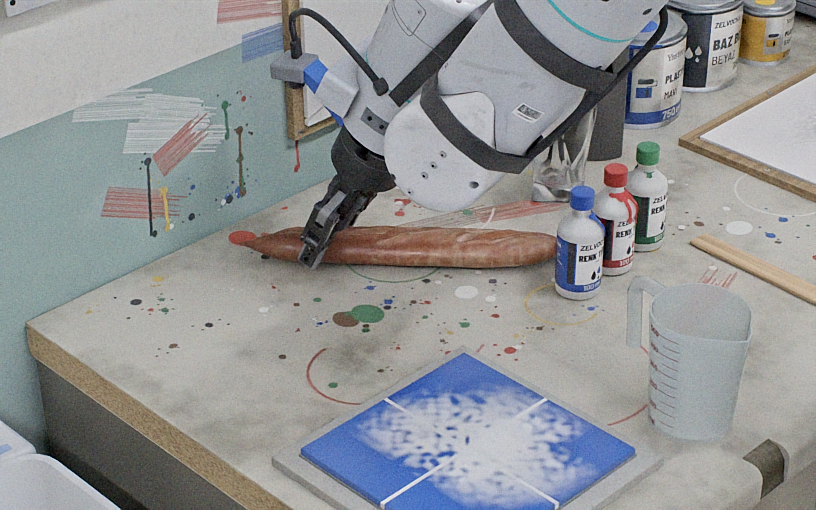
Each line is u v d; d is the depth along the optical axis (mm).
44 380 1721
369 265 1775
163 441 1575
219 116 1781
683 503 1450
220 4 1724
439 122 1414
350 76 1614
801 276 1747
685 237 1814
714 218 1847
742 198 1882
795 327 1670
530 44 1342
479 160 1416
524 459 1473
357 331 1674
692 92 2100
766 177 1909
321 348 1650
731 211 1859
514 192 1900
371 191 1676
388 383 1601
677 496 1458
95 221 1715
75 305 1719
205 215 1821
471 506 1421
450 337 1663
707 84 2095
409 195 1471
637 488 1468
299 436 1535
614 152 1954
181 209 1793
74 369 1653
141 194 1745
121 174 1716
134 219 1752
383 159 1646
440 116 1413
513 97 1383
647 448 1498
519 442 1492
